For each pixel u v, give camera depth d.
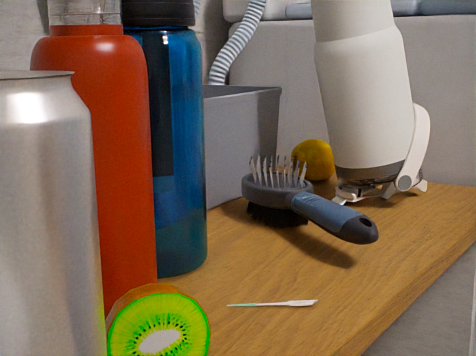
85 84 0.381
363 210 0.678
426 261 0.524
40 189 0.229
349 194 0.689
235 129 0.702
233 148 0.704
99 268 0.264
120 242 0.408
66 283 0.242
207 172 0.671
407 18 0.796
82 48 0.380
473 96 0.766
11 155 0.222
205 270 0.513
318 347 0.383
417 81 0.800
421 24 0.784
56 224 0.235
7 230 0.227
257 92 0.723
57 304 0.241
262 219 0.652
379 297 0.454
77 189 0.242
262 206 0.641
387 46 0.635
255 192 0.626
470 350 0.795
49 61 0.383
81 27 0.387
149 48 0.449
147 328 0.329
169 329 0.333
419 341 0.827
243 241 0.583
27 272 0.232
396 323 0.841
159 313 0.330
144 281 0.427
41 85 0.231
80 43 0.380
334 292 0.464
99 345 0.264
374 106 0.646
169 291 0.330
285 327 0.410
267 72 0.918
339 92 0.654
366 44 0.630
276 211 0.622
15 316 0.234
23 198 0.226
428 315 0.813
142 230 0.419
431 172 0.812
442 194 0.739
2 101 0.222
